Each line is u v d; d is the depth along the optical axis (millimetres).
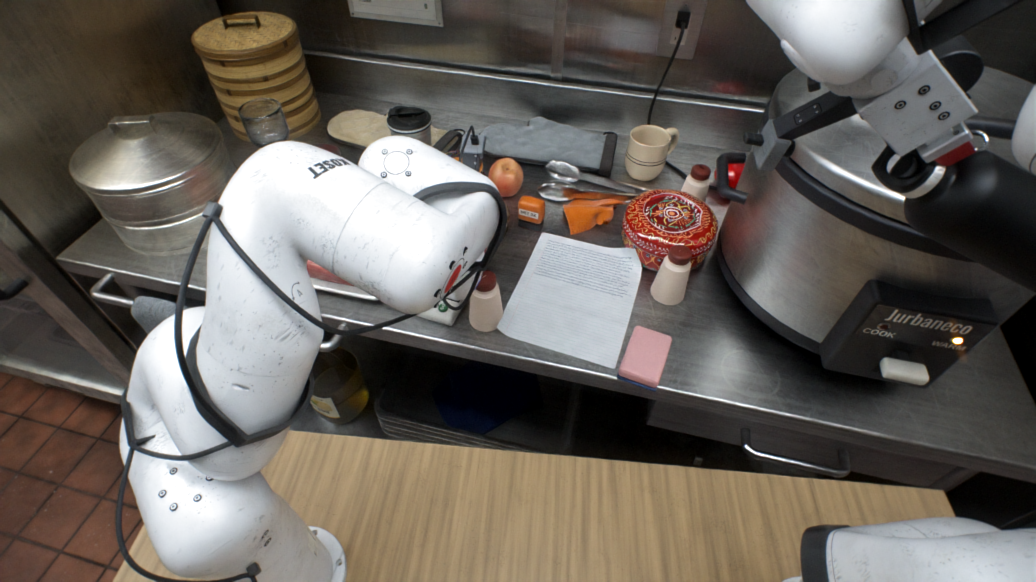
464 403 1424
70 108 1050
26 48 956
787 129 493
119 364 1291
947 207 493
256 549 481
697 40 1162
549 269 1017
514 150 1233
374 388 1597
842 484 766
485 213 453
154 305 961
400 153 481
